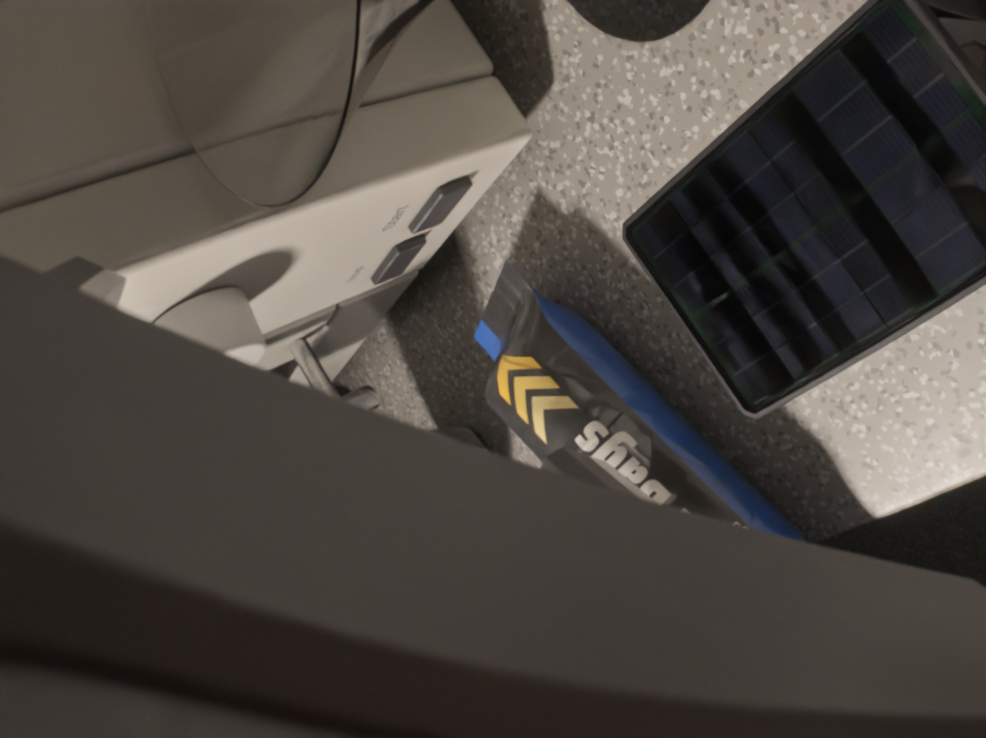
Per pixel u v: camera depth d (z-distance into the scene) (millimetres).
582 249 346
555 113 333
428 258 384
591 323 356
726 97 281
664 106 299
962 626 52
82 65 221
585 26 310
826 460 299
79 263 86
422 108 294
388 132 280
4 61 205
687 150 298
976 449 258
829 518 306
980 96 152
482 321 364
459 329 418
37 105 206
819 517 309
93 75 221
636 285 333
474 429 438
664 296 215
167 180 223
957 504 1285
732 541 51
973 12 170
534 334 322
